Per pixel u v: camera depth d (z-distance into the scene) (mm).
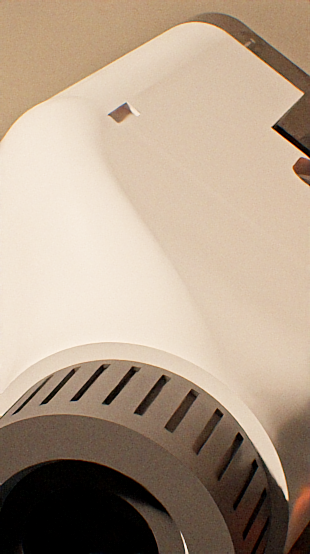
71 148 169
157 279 157
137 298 155
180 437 139
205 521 137
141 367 148
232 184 186
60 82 253
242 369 152
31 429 139
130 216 162
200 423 143
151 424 138
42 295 161
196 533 138
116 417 138
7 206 169
